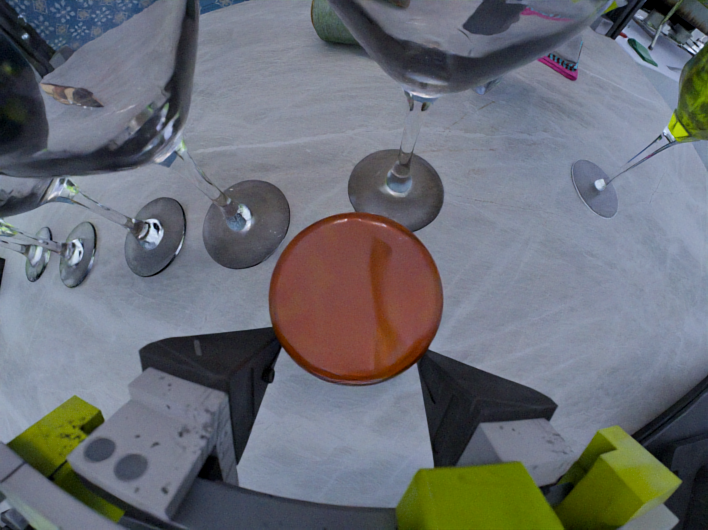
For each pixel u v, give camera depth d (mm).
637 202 180
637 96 233
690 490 68
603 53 263
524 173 186
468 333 155
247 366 58
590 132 202
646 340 145
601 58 256
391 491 129
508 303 159
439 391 75
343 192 181
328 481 132
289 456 137
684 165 199
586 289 159
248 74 223
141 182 192
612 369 142
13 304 162
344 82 214
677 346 140
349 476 133
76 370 147
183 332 157
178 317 160
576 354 147
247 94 214
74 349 152
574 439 130
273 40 241
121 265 171
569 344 150
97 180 197
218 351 59
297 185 184
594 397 137
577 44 215
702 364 131
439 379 77
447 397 68
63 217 188
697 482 66
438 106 204
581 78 231
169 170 193
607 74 242
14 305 162
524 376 146
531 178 184
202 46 251
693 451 77
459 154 190
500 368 148
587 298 158
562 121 204
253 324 159
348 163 188
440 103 205
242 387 56
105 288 166
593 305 156
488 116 202
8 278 171
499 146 193
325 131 197
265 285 165
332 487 131
